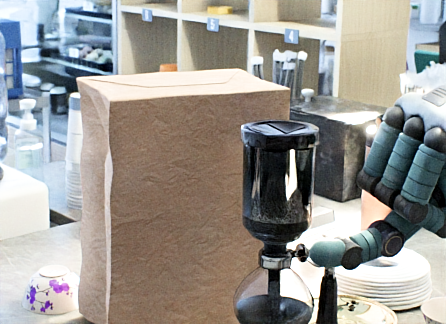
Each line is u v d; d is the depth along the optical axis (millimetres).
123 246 1145
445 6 4910
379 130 1036
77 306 1336
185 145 1137
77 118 1792
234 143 1173
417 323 1311
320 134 1885
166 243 1172
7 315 1309
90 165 1216
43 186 1766
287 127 1018
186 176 1153
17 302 1354
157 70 3124
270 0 2520
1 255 1543
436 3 4954
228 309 1231
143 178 1128
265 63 2556
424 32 5460
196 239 1188
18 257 1535
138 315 1176
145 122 1111
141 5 2962
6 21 3210
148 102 1105
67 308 1323
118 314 1166
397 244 1025
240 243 1215
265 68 2560
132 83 1184
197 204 1174
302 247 1064
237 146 1175
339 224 1731
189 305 1209
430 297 1404
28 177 1810
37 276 1341
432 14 4962
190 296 1207
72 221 1773
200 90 1154
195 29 2780
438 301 1278
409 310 1355
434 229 1003
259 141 976
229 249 1214
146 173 1130
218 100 1146
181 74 1258
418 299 1353
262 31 2523
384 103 2434
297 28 2386
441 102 986
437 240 1663
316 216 1710
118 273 1152
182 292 1199
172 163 1139
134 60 3049
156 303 1185
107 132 1184
